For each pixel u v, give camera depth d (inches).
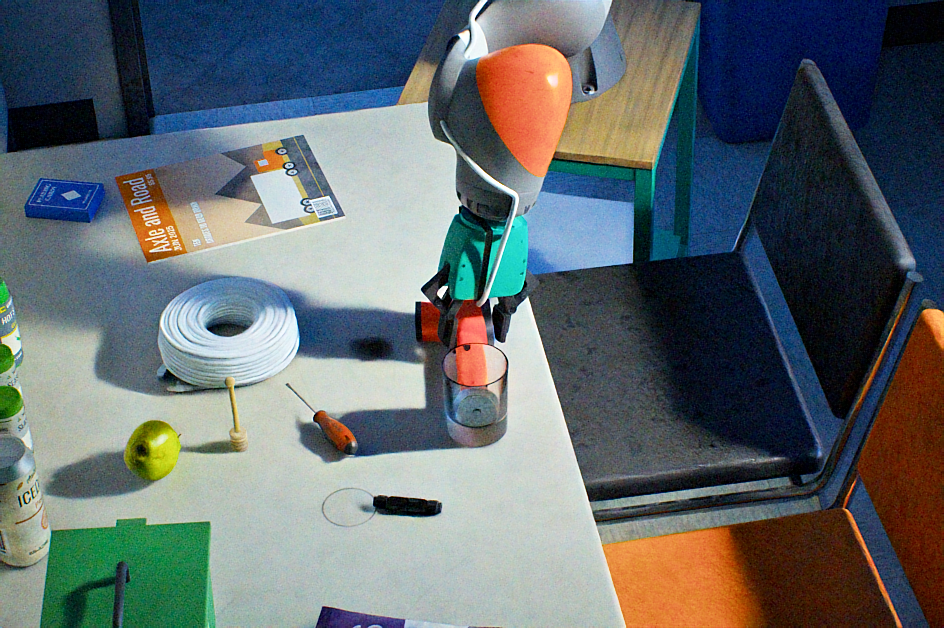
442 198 113.13
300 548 93.67
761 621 103.44
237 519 95.18
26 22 161.41
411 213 112.21
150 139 118.29
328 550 93.52
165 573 85.50
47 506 96.19
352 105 171.60
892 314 105.54
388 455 98.06
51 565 86.03
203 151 117.22
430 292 100.33
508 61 95.43
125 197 113.88
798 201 117.05
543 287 123.82
